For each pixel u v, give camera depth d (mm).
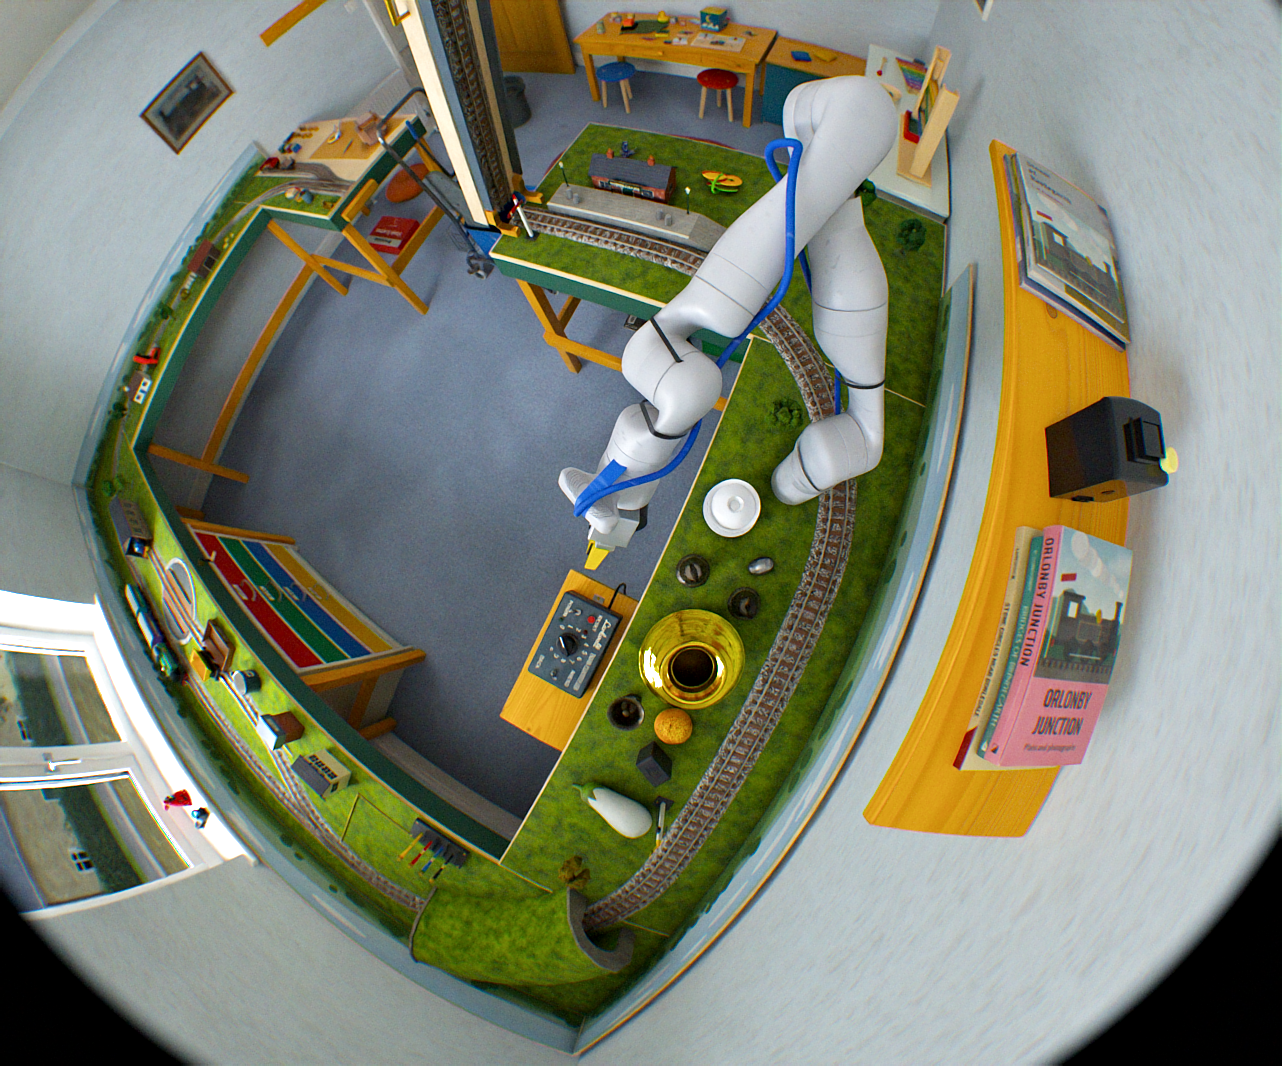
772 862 467
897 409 853
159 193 1214
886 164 1074
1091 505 241
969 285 749
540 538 1719
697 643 589
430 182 1567
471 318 2116
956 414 676
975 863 177
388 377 2081
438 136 2767
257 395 2223
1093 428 209
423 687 1561
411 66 3443
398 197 2459
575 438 1836
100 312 1111
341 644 1292
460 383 2002
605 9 2277
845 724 574
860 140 303
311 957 288
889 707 519
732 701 718
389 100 2244
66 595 641
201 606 919
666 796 664
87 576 820
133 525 981
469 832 702
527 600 1643
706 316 383
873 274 402
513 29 2516
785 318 952
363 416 2030
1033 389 285
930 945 131
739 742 683
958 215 942
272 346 2315
